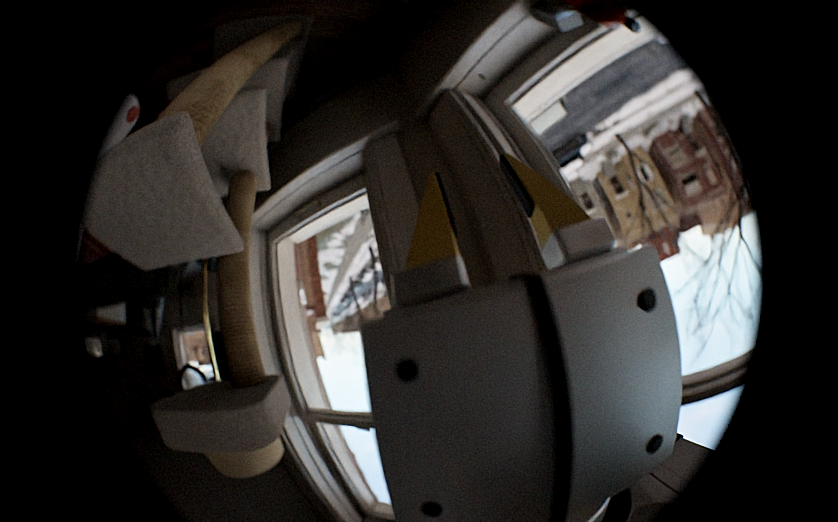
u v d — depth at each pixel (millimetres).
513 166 69
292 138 673
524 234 292
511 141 349
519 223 297
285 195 587
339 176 608
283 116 683
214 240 180
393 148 473
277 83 297
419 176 463
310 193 636
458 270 58
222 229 174
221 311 273
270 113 390
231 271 300
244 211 349
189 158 66
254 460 248
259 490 674
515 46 206
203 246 175
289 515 506
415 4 256
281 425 216
